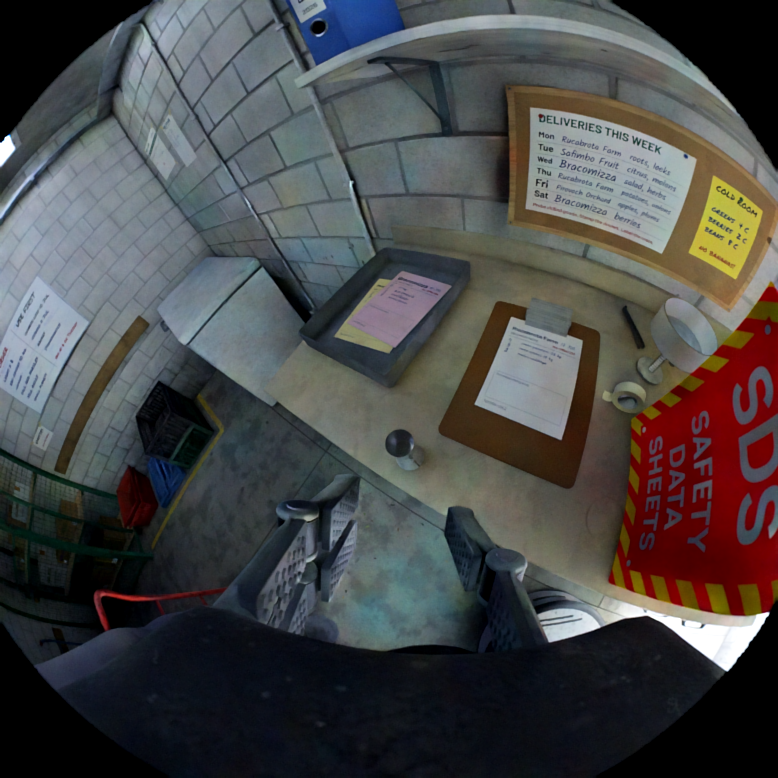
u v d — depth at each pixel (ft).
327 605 3.104
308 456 4.602
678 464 0.494
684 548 0.313
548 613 1.769
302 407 1.527
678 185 0.445
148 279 4.274
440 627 2.577
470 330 1.473
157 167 2.773
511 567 0.197
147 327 4.709
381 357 1.536
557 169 0.910
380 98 1.036
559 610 1.739
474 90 0.761
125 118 1.400
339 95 1.095
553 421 1.051
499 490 0.995
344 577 3.312
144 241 3.762
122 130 1.707
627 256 1.022
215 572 3.738
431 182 1.521
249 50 0.685
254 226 3.360
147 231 3.706
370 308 1.779
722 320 0.691
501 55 0.476
